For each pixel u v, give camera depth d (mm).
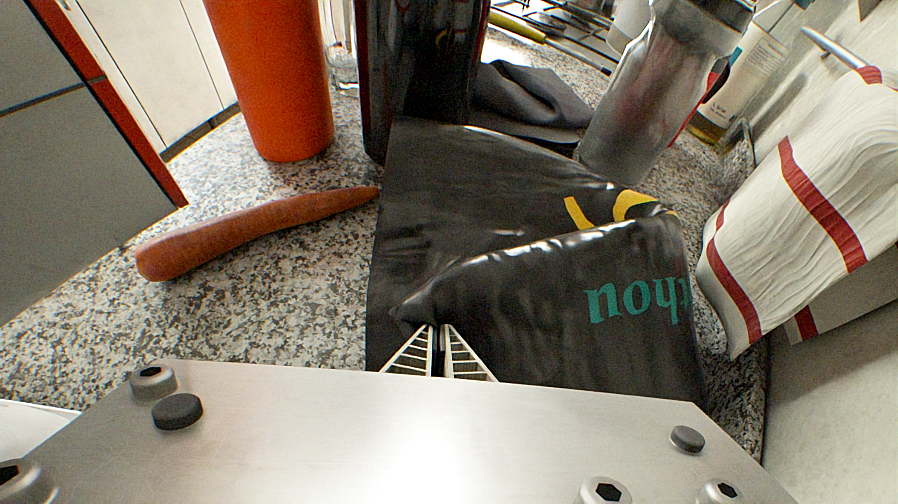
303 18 122
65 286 122
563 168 205
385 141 197
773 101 377
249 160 192
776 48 279
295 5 112
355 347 186
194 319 154
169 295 150
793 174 146
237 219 157
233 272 169
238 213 158
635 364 183
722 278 205
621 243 163
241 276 171
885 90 100
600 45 541
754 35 278
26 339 106
